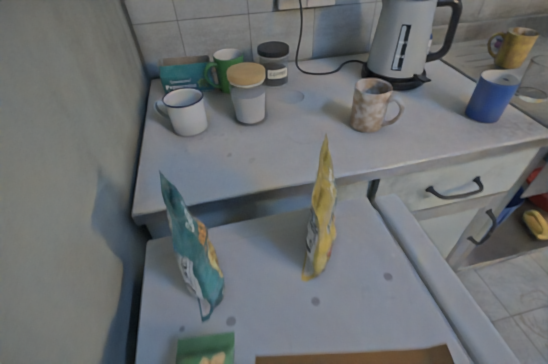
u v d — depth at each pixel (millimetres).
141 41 842
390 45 768
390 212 523
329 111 752
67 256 339
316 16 907
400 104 621
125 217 534
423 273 443
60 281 318
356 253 462
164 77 796
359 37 983
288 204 653
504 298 1261
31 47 345
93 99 491
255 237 488
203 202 543
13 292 253
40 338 274
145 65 894
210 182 577
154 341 378
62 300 315
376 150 636
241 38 899
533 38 839
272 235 490
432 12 722
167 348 371
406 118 721
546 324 1182
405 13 715
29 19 351
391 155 623
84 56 487
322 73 898
